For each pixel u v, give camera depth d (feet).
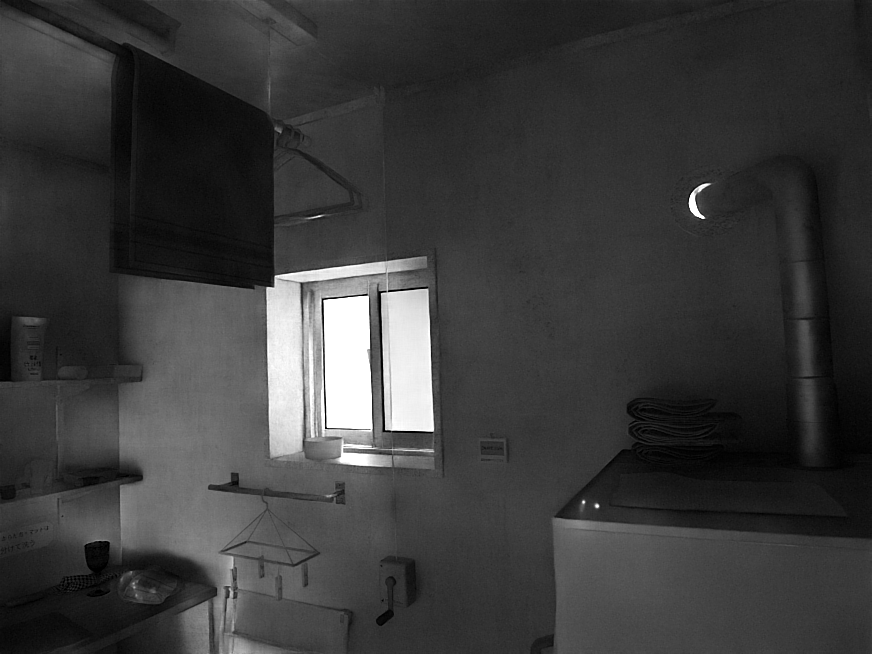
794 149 4.156
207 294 6.771
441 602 5.266
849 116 4.002
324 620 5.838
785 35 4.204
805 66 4.138
